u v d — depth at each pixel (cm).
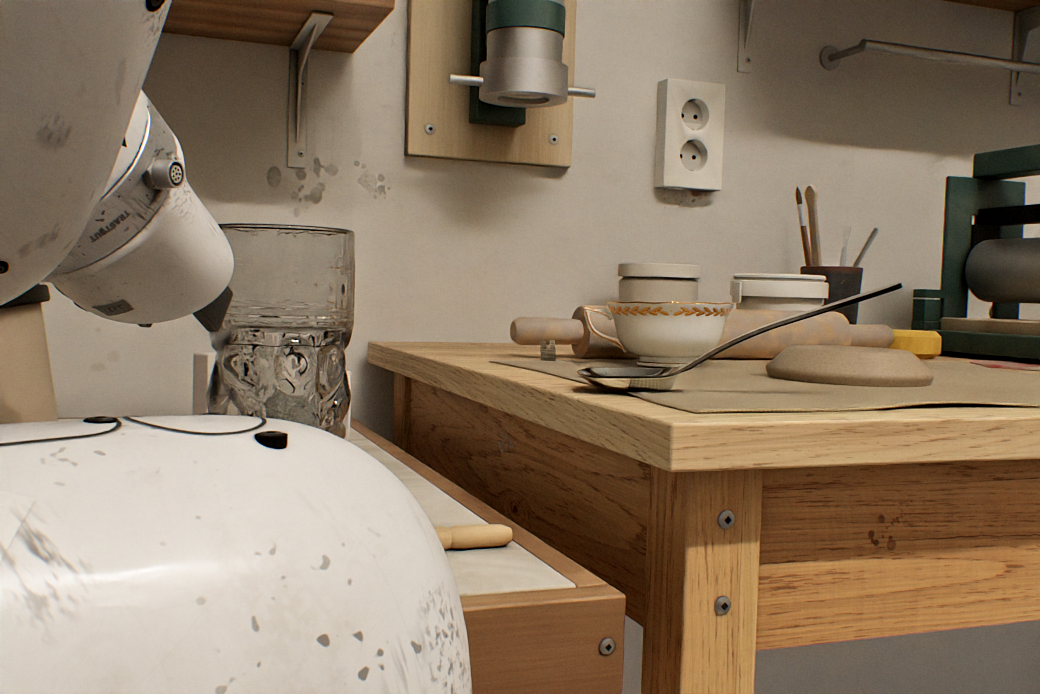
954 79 142.6
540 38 104.8
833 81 135.7
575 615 47.6
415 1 113.9
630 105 125.6
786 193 134.1
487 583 49.2
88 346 105.8
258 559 12.9
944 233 123.5
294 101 111.3
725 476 52.9
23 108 23.0
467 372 79.3
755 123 131.9
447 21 115.3
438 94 115.4
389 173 115.7
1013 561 61.1
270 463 14.2
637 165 126.4
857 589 57.2
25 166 24.4
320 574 13.3
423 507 65.8
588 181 124.3
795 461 51.3
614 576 62.0
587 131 123.9
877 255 139.7
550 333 93.1
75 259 33.8
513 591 48.4
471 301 119.9
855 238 138.3
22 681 10.7
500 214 120.6
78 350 105.5
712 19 128.9
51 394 48.1
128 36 23.0
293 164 111.6
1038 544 61.7
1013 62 135.0
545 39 105.0
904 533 58.1
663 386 61.9
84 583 11.5
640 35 125.6
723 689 53.6
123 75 23.8
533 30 104.5
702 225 130.0
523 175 121.3
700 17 128.3
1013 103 146.0
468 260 119.5
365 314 115.7
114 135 25.3
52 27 21.6
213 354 70.9
